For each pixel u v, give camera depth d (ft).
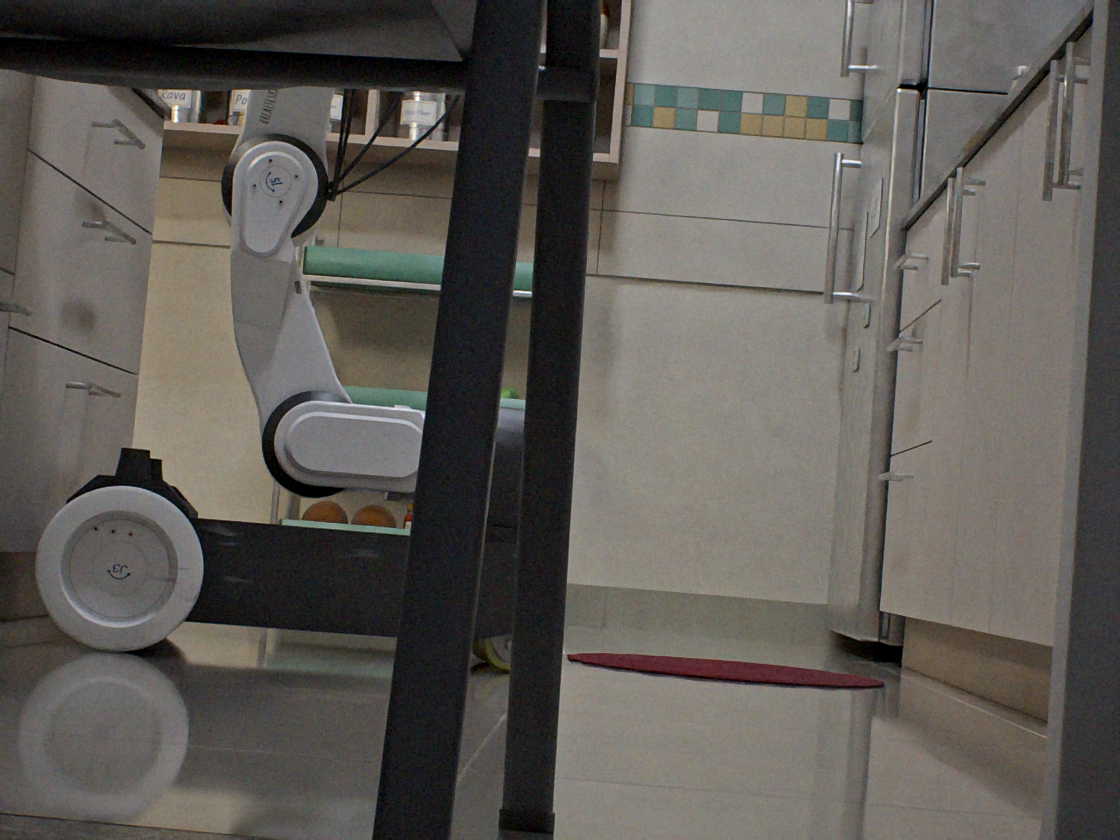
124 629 7.751
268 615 8.046
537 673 3.765
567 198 3.643
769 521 14.679
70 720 5.116
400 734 2.537
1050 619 7.550
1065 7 12.835
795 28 14.908
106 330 10.155
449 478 2.626
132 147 10.372
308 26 3.567
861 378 13.439
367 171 14.926
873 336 12.951
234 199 8.555
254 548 8.052
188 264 14.942
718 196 14.835
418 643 2.568
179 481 14.828
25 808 3.559
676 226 14.828
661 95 14.902
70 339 9.516
